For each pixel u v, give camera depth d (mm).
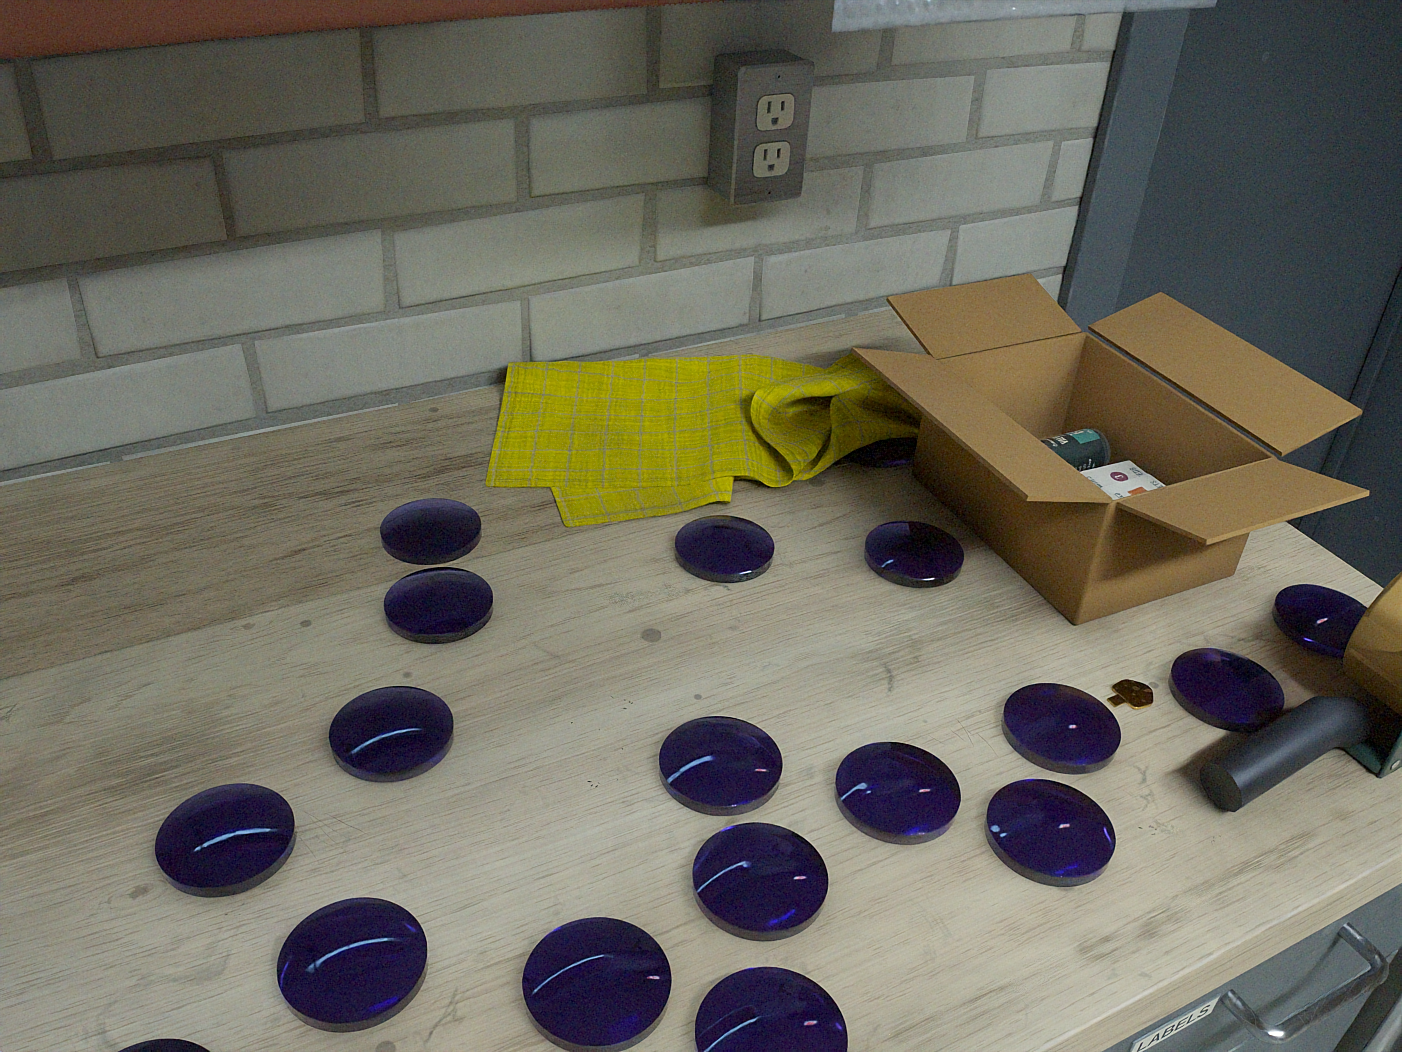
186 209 853
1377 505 2238
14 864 613
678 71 973
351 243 924
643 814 665
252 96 833
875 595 832
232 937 587
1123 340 932
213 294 895
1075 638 805
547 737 708
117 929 586
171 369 911
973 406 826
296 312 933
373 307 961
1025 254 1267
